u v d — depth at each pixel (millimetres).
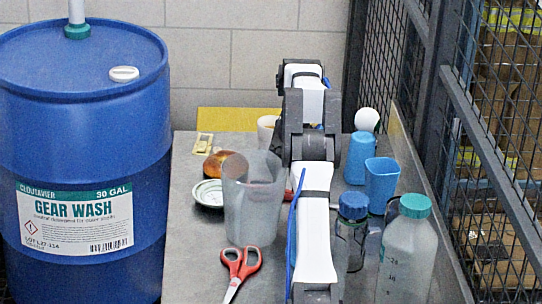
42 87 2284
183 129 2982
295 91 1455
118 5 2761
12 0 2734
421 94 1846
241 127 2756
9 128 2318
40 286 2532
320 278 1355
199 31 2817
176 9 2777
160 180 2520
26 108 2257
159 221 2578
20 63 2396
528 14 2558
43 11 2757
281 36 2840
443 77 1716
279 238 1732
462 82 1683
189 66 2873
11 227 2498
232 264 1637
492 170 1418
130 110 2311
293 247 1649
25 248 2491
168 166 2572
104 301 2552
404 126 1951
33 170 2343
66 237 2427
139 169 2408
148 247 2557
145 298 2640
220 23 2807
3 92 2289
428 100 1816
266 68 2891
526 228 1283
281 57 2875
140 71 2391
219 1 2772
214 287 1596
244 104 2949
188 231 1736
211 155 1937
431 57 1772
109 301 2559
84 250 2451
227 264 1643
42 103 2247
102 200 2390
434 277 1653
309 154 1444
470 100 1621
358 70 2752
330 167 1432
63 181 2337
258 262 1645
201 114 2814
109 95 2261
